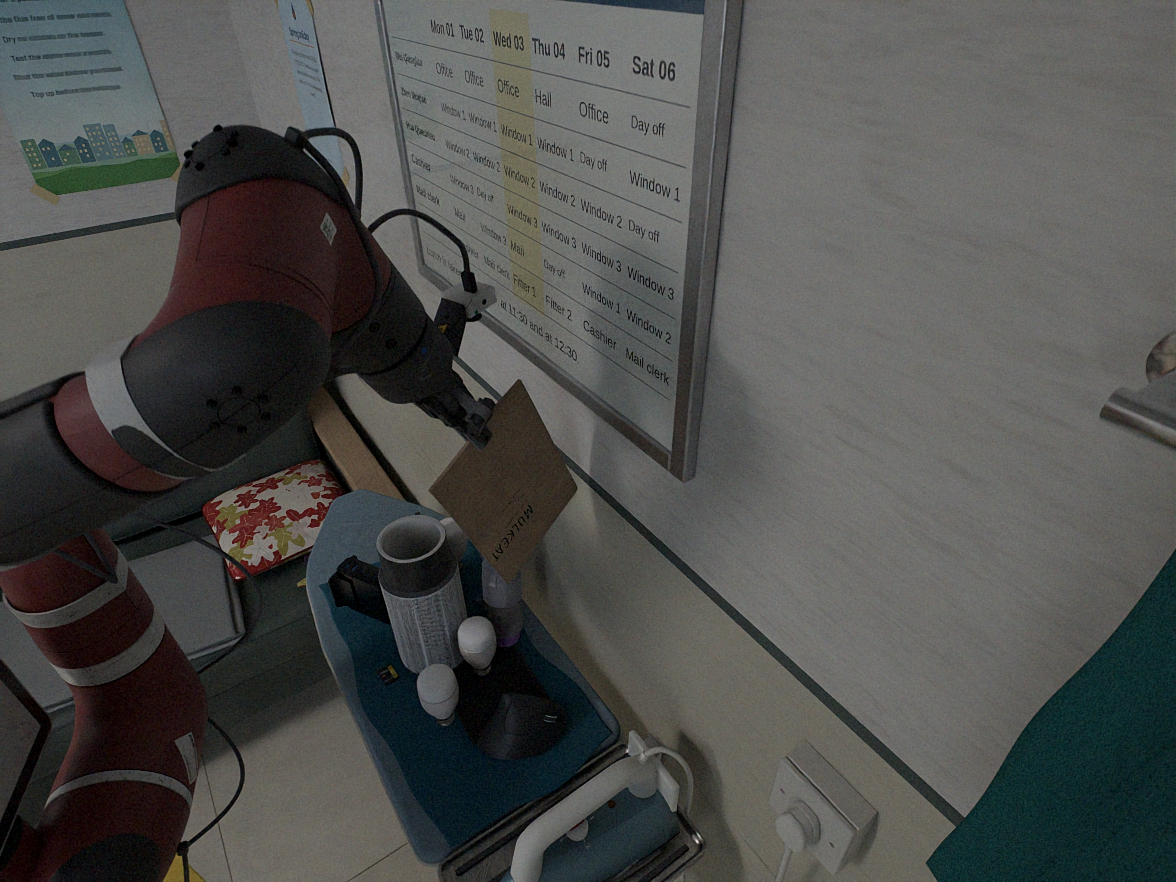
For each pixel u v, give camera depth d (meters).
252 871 1.575
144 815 0.693
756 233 0.499
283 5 1.242
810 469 0.537
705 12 0.448
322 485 1.858
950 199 0.375
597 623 1.023
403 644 0.995
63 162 1.572
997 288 0.370
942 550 0.460
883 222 0.412
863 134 0.403
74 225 1.641
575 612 1.084
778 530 0.596
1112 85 0.299
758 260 0.506
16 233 1.587
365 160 1.168
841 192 0.429
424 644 0.981
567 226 0.689
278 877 1.565
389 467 1.912
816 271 0.466
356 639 1.094
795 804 0.647
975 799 0.513
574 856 0.779
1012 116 0.336
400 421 1.614
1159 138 0.292
